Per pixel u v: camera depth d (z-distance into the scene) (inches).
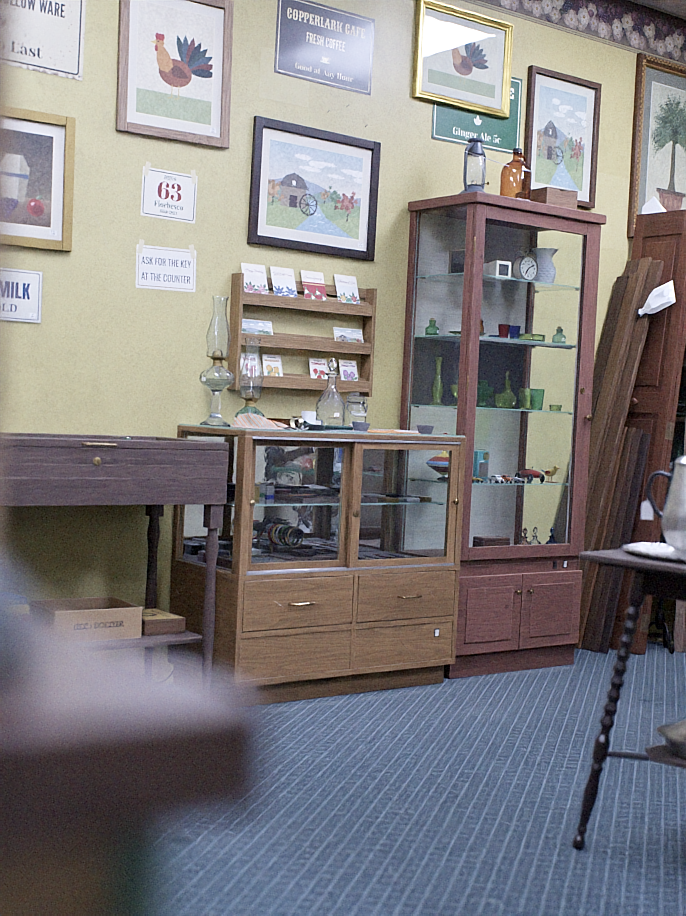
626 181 237.37
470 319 195.12
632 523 227.02
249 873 112.50
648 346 231.39
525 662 207.47
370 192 201.62
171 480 162.24
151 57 177.94
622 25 234.15
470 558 197.79
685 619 229.82
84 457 154.95
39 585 173.14
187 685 16.30
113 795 14.51
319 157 195.73
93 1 172.69
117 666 17.25
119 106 174.95
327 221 197.34
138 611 165.03
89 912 15.30
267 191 190.54
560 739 164.15
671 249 229.96
